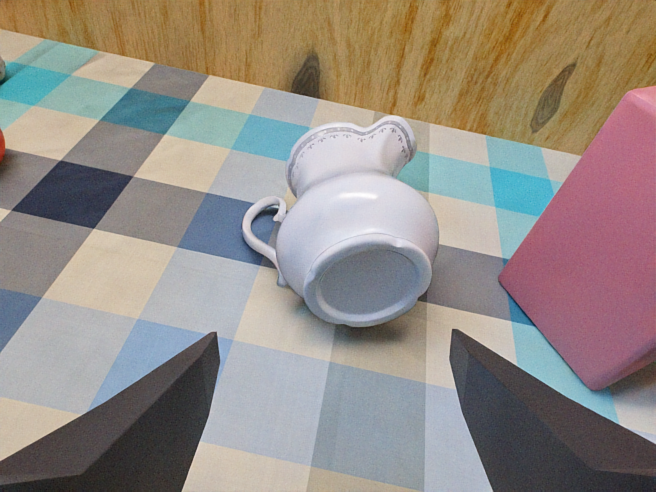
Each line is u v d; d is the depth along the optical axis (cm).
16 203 25.3
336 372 21.2
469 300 25.3
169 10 34.3
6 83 32.8
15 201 25.4
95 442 7.5
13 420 17.8
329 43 34.1
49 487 6.1
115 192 27.0
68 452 7.2
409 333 23.2
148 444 8.6
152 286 22.9
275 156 31.5
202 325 21.8
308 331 22.4
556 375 22.8
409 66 34.3
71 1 35.1
